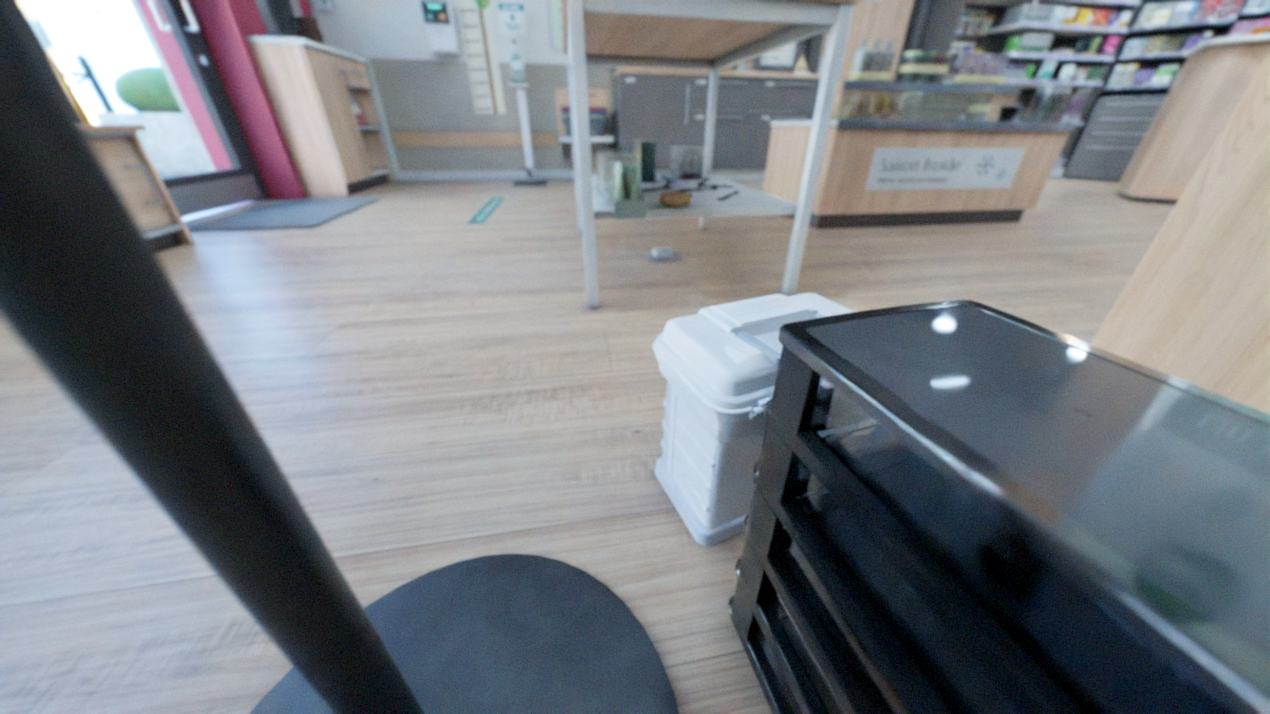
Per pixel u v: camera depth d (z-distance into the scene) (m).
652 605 0.457
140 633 0.427
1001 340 0.271
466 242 1.843
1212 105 2.709
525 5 3.288
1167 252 0.706
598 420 0.742
